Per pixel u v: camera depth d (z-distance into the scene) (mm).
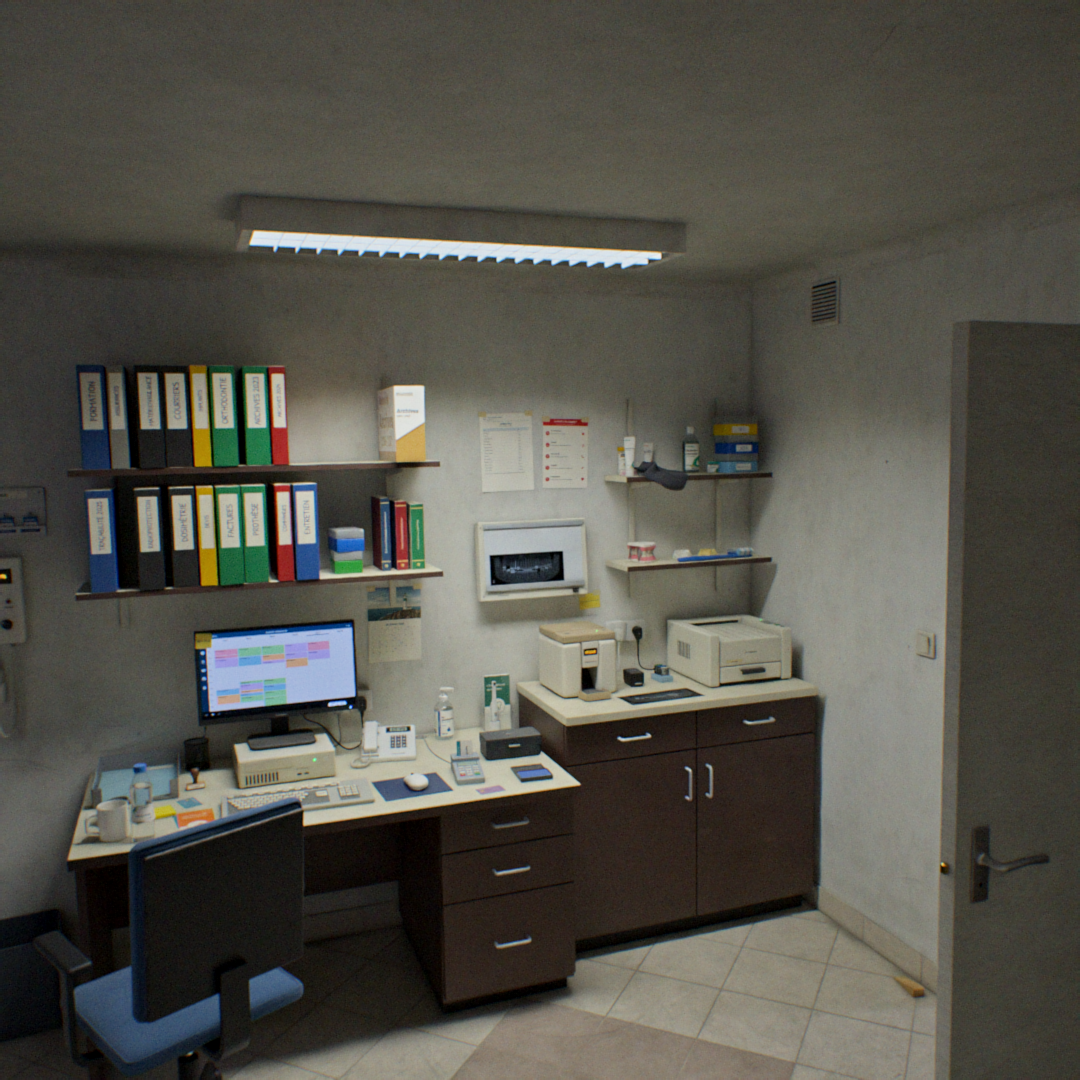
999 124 2015
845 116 1946
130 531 3332
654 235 2868
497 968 3169
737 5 1436
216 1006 2438
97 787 3171
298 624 3362
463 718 3805
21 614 3187
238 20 1456
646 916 3566
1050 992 2030
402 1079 2864
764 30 1526
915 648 3263
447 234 2658
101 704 3350
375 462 3298
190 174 2275
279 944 2418
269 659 3330
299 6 1413
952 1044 1937
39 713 3286
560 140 2068
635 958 3507
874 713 3476
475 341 3685
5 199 2472
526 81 1725
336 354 3514
